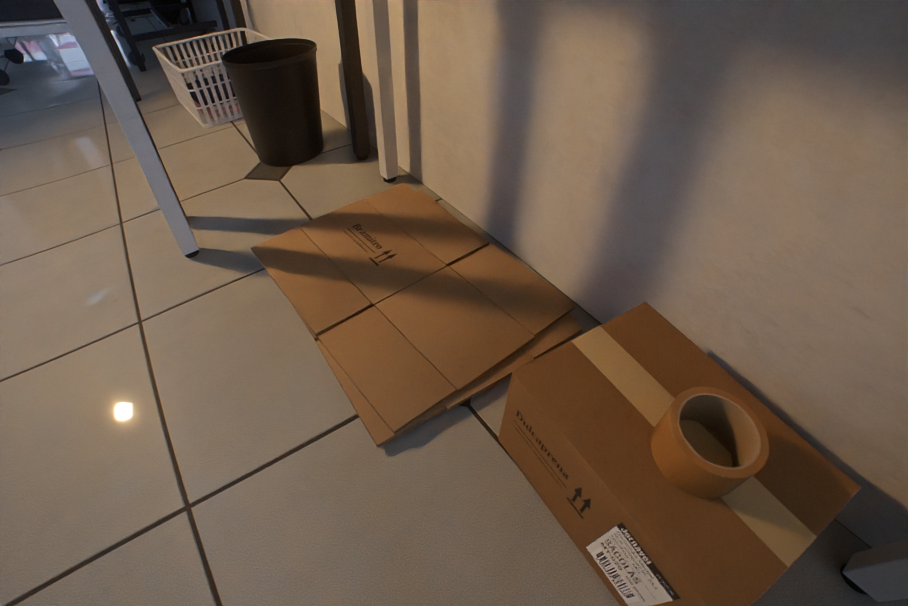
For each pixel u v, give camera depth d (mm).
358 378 634
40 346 700
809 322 438
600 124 567
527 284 772
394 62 922
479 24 664
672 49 440
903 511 431
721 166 454
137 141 676
